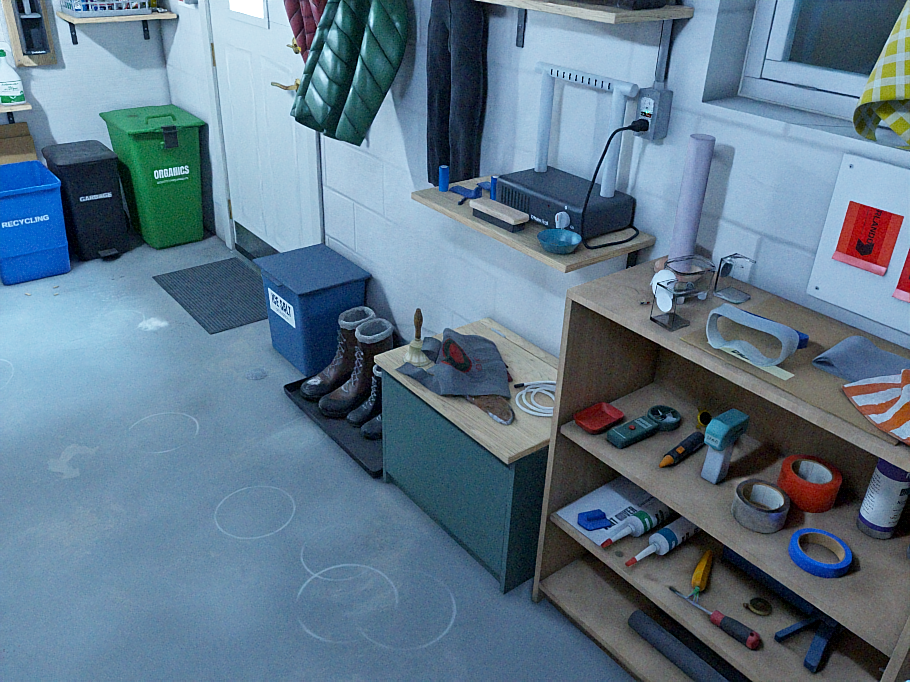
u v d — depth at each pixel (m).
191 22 3.683
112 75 3.966
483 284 2.451
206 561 2.162
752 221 1.650
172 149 3.809
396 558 2.193
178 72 3.987
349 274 2.925
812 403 1.284
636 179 1.862
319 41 2.337
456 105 2.176
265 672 1.860
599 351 1.777
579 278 2.106
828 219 1.505
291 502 2.381
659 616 1.943
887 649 1.290
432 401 2.055
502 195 1.960
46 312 3.388
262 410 2.798
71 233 3.852
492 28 2.106
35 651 1.892
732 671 1.773
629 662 1.823
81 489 2.403
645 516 1.860
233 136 3.655
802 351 1.432
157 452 2.572
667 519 1.922
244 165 3.653
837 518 1.555
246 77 3.379
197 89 3.850
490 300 2.445
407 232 2.713
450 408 2.024
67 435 2.637
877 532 1.501
